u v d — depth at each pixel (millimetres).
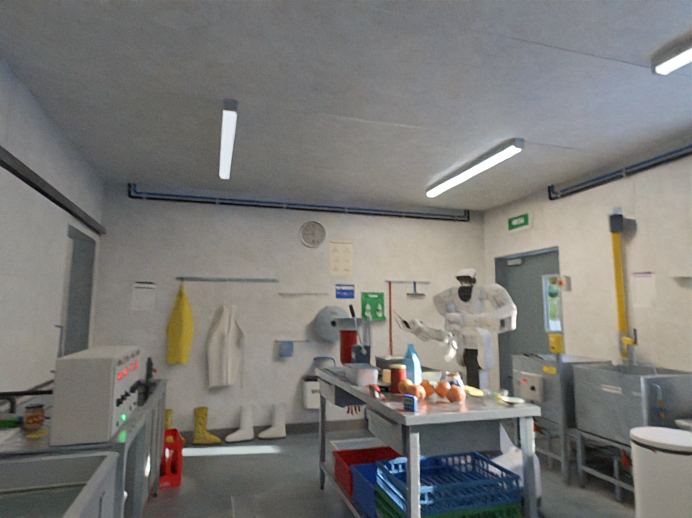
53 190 2995
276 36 2166
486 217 5829
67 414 1623
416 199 5282
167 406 4508
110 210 4576
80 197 3813
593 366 3530
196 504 3074
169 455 3389
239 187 4791
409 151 3709
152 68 2454
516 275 5451
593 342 4125
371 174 4329
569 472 3531
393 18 2032
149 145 3588
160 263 4655
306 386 4779
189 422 4549
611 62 2384
